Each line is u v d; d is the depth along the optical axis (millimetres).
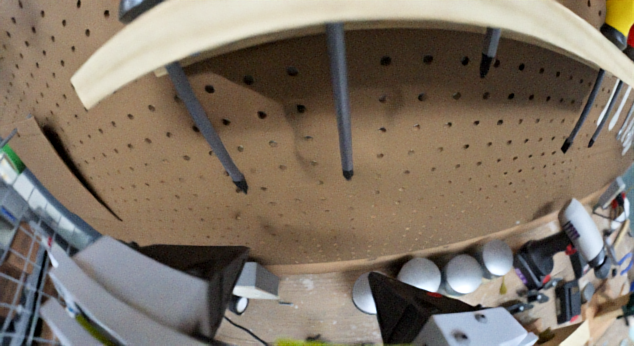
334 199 208
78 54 62
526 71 104
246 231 256
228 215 223
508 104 127
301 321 386
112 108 104
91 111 100
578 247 204
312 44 98
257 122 133
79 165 140
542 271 297
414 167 178
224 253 88
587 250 181
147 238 287
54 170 113
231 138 141
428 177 190
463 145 160
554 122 139
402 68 110
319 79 114
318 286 434
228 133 137
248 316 395
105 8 51
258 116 130
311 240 285
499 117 137
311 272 444
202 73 102
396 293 86
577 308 206
